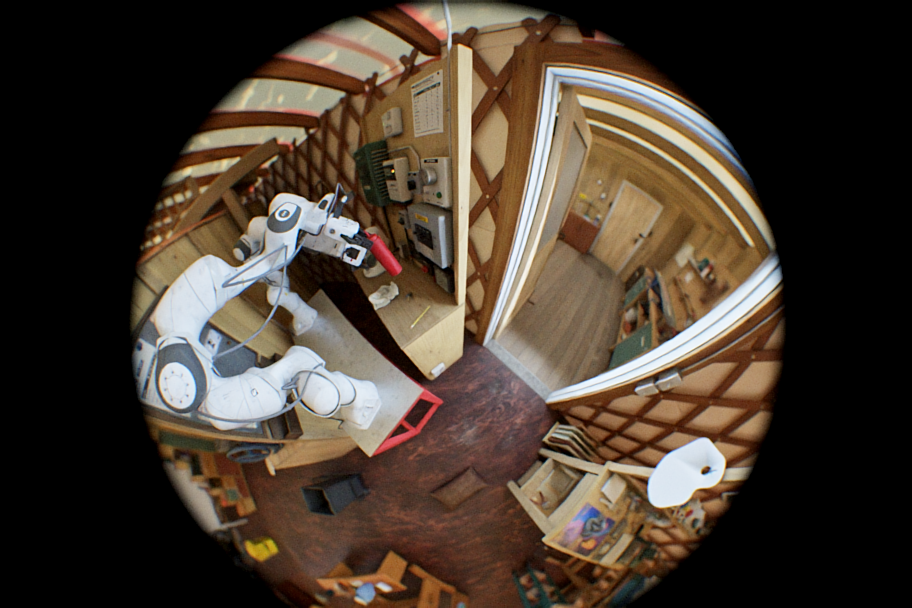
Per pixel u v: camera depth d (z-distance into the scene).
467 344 1.737
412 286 0.956
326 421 0.737
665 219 0.857
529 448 1.167
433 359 1.172
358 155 0.413
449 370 1.595
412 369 1.597
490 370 1.591
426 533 0.669
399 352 1.688
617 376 0.612
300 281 1.494
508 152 0.343
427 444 1.222
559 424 1.205
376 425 0.535
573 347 1.689
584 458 0.746
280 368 0.223
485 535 0.655
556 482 0.750
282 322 0.823
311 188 0.822
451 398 1.454
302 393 0.222
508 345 1.725
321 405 0.251
